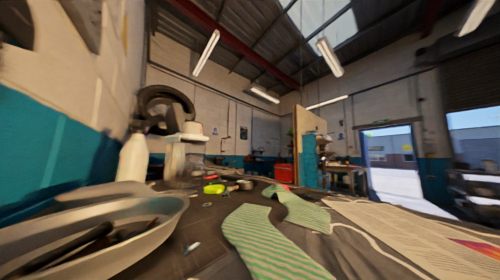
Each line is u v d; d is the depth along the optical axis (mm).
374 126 4211
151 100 1727
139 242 111
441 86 3407
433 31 3692
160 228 125
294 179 2087
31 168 288
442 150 3351
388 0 3143
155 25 3336
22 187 278
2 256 127
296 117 2123
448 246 173
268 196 328
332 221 211
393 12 3348
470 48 3164
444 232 205
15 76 241
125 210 193
